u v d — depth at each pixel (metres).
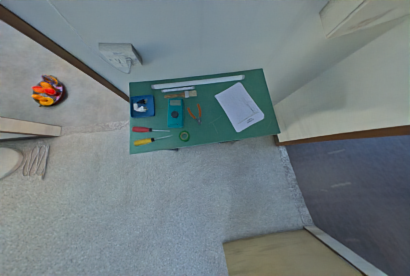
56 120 1.463
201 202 1.288
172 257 1.184
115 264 1.175
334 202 1.329
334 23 0.440
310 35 0.561
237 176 1.357
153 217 1.249
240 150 1.427
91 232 1.224
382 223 1.310
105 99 1.539
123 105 1.527
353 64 0.749
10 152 1.357
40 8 0.387
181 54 0.528
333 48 0.673
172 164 1.372
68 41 0.456
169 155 1.395
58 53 0.490
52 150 1.388
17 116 1.464
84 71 0.565
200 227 1.237
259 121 0.619
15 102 1.498
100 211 1.259
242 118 0.607
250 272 0.933
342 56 0.754
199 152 1.411
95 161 1.366
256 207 1.290
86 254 1.193
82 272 1.170
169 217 1.251
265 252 1.056
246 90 0.660
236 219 1.260
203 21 0.421
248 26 0.462
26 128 1.242
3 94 1.515
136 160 1.375
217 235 1.226
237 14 0.420
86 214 1.255
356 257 1.003
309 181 1.366
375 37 0.681
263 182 1.349
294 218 1.281
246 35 0.492
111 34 0.433
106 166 1.355
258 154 1.421
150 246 1.199
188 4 0.377
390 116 0.662
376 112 0.692
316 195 1.337
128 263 1.175
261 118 0.614
